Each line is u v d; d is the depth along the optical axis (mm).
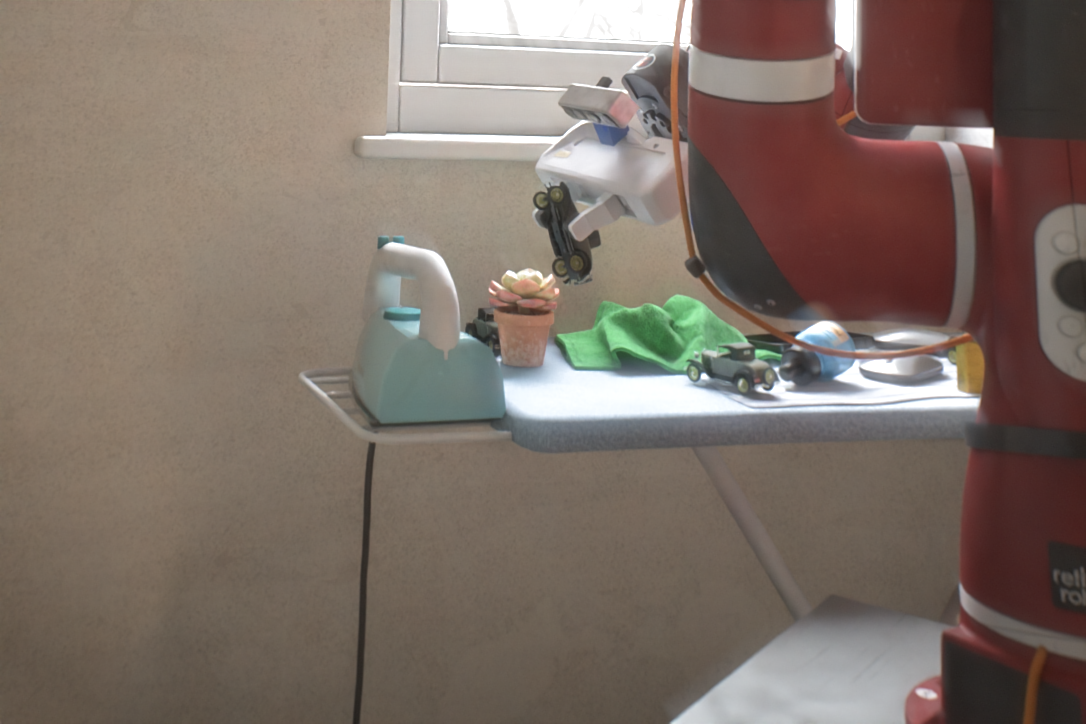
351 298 1558
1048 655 882
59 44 1470
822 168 999
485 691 1583
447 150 1569
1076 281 900
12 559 1429
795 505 1726
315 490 1532
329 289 1550
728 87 998
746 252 1009
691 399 1266
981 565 921
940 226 978
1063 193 917
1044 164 924
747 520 1385
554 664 1611
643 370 1391
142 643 1465
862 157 1014
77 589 1447
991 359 963
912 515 1779
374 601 1547
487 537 1594
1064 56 925
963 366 1357
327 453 1539
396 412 1172
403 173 1586
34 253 1450
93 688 1448
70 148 1468
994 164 963
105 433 1464
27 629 1430
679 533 1673
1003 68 954
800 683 1011
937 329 1810
